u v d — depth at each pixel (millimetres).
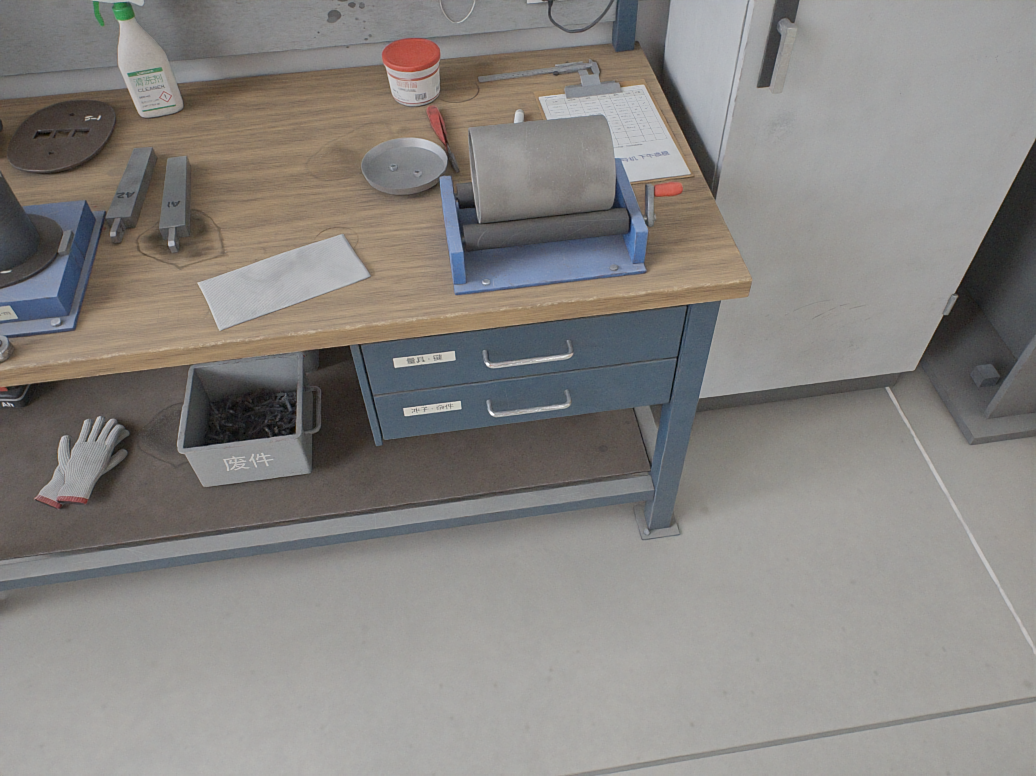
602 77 1673
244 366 1832
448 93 1643
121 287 1300
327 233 1375
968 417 2074
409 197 1433
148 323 1248
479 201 1197
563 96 1621
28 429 1911
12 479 1823
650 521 1881
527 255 1321
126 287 1299
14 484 1815
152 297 1284
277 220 1399
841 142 1515
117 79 1672
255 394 1865
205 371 1825
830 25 1334
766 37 1333
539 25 1678
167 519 1752
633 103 1602
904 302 1884
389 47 1588
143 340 1226
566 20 1678
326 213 1409
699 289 1288
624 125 1555
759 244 1678
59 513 1766
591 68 1690
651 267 1310
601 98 1615
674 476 1749
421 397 1439
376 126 1573
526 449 1854
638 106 1595
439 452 1852
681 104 1695
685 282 1287
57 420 1927
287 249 1351
